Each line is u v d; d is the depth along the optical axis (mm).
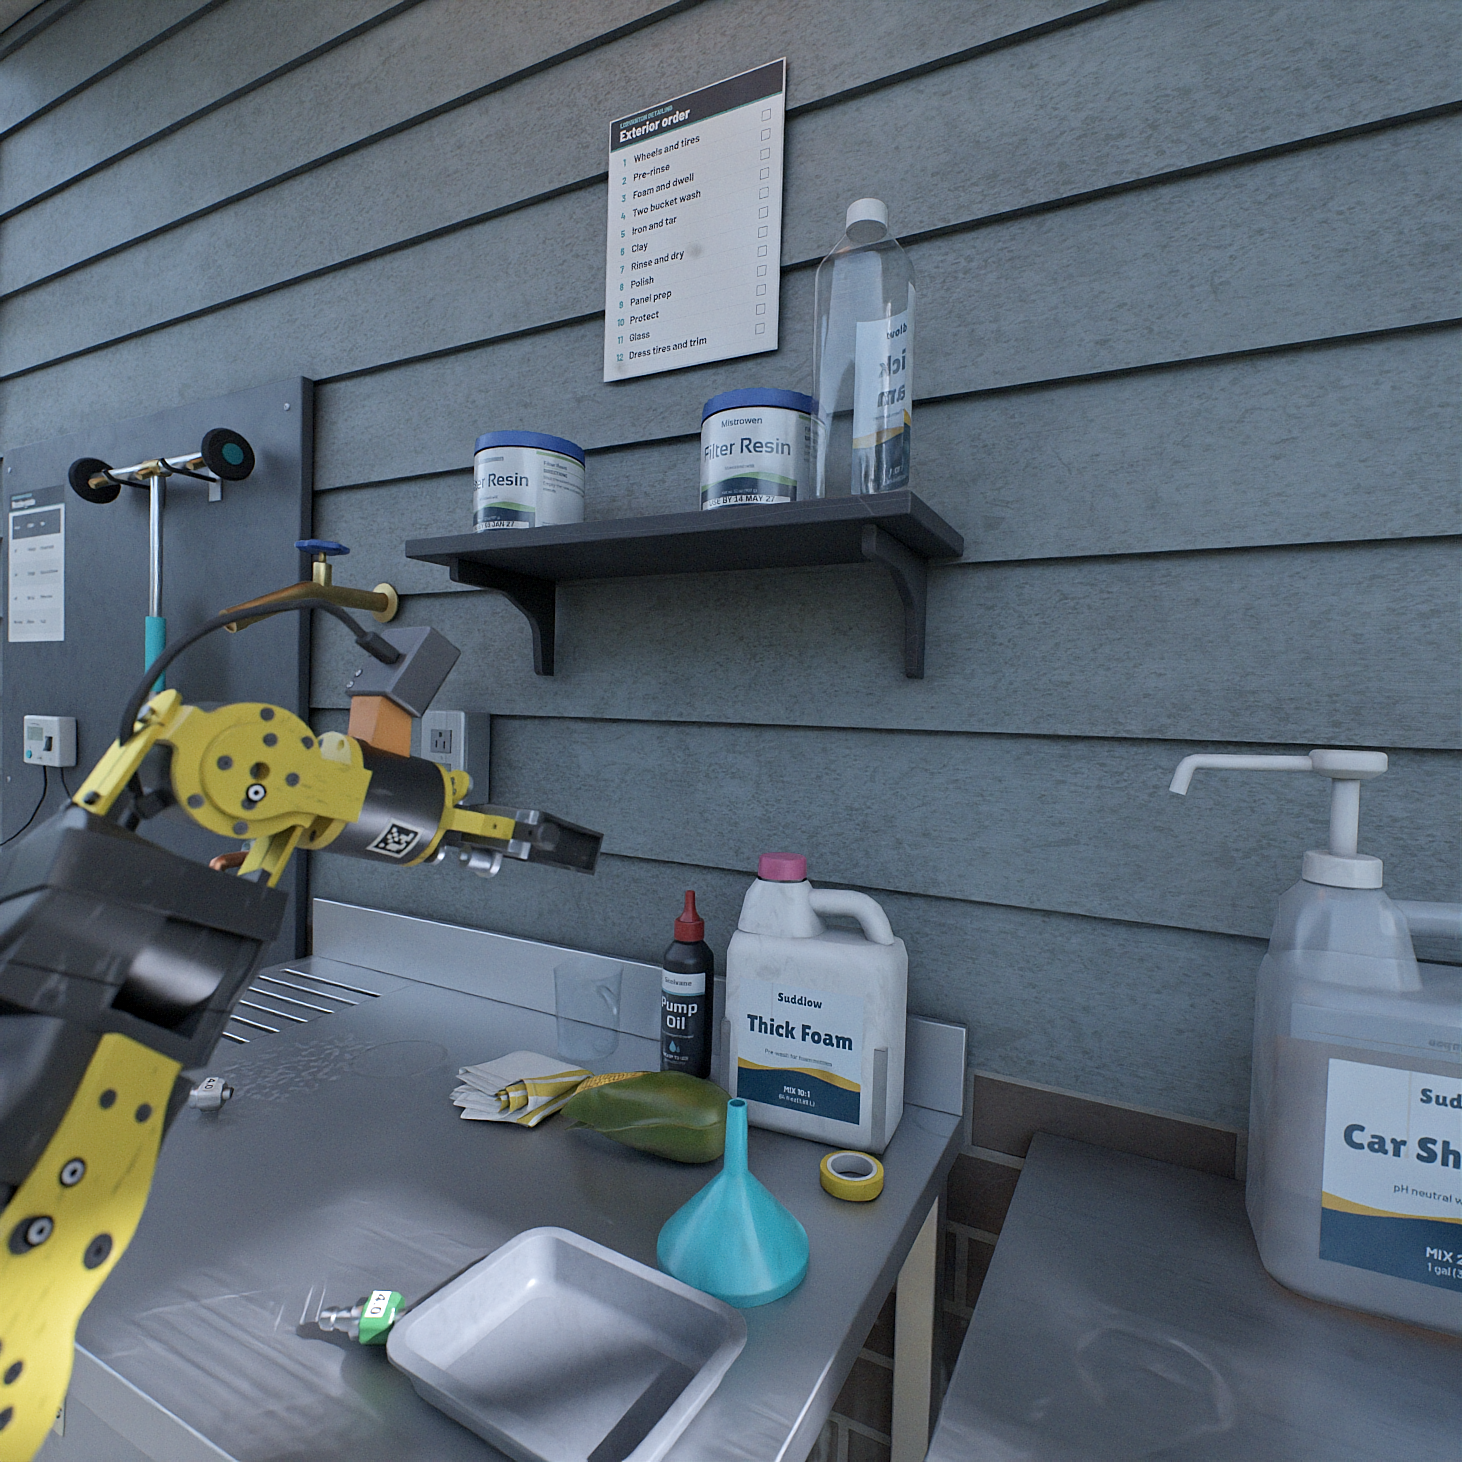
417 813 399
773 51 822
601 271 920
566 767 956
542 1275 499
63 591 1422
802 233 807
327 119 1129
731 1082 703
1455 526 580
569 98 942
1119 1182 634
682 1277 499
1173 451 665
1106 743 695
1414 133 595
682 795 882
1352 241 609
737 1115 528
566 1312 476
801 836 817
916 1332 714
